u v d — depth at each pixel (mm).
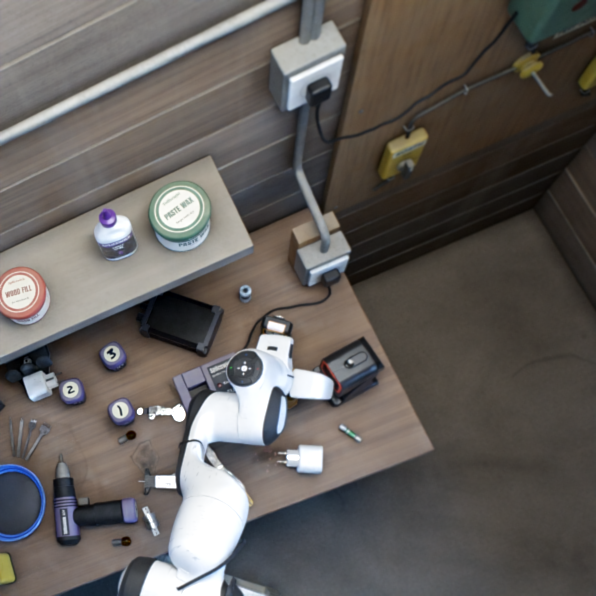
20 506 1879
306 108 1379
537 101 1710
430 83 1462
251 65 1239
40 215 1454
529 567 2350
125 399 1782
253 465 1765
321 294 1802
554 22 1231
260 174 1613
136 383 1872
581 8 1220
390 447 1699
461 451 2460
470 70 1469
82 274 1472
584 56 1584
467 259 2570
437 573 2410
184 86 1229
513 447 2425
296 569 2515
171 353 1865
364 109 1466
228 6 1089
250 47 1194
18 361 1930
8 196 1349
